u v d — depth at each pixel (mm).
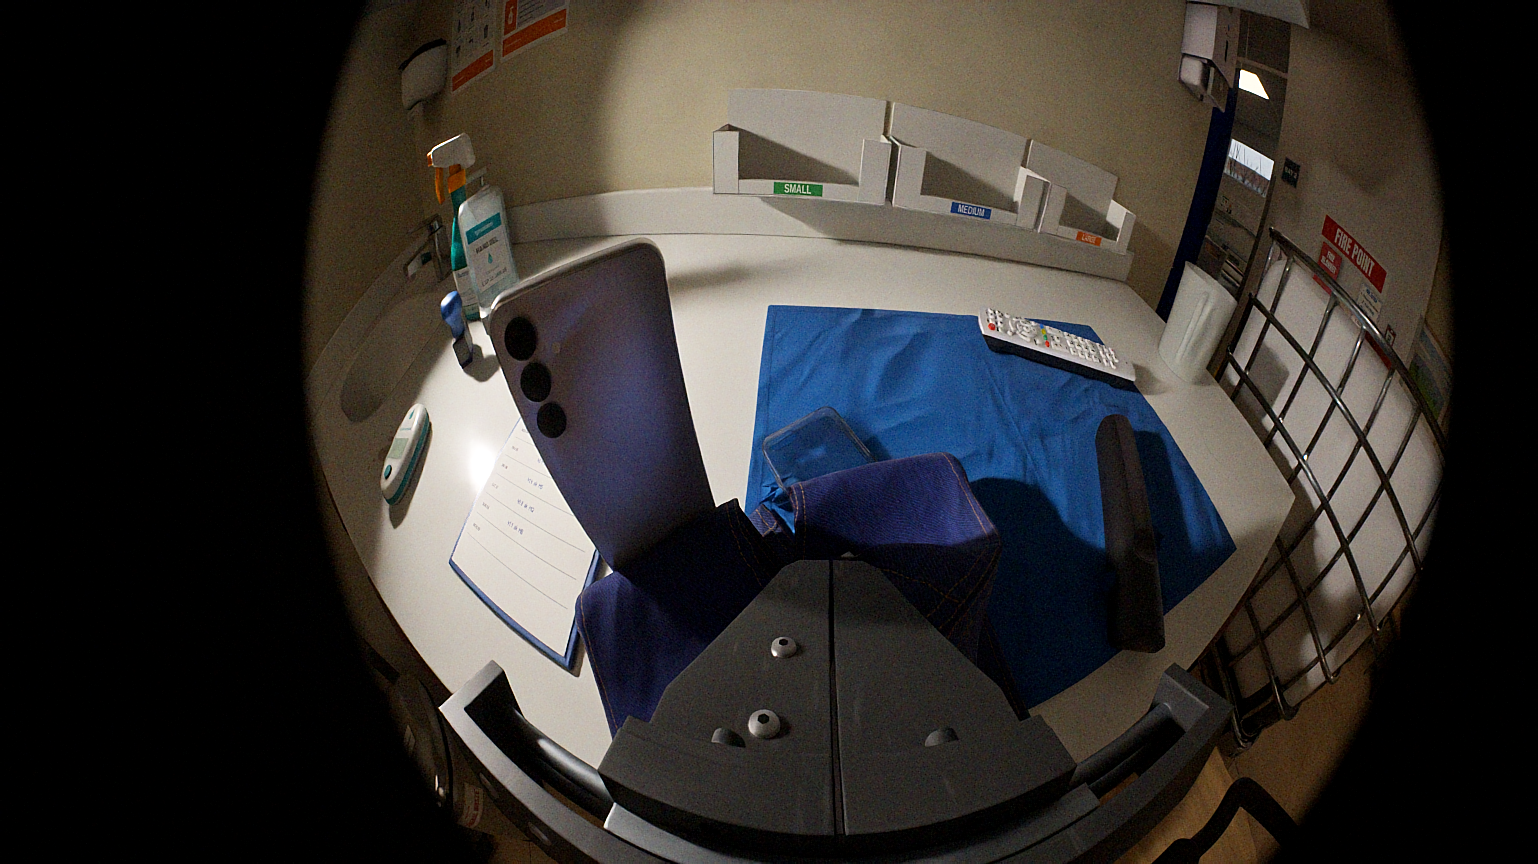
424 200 265
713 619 141
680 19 366
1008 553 213
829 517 191
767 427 266
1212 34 347
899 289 472
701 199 492
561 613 112
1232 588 160
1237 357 796
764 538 196
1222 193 3411
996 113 512
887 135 510
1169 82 488
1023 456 281
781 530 202
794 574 93
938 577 114
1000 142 534
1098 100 509
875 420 292
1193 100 506
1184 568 189
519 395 77
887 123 501
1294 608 286
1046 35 450
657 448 137
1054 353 366
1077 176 577
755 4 383
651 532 149
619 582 126
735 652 58
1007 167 556
